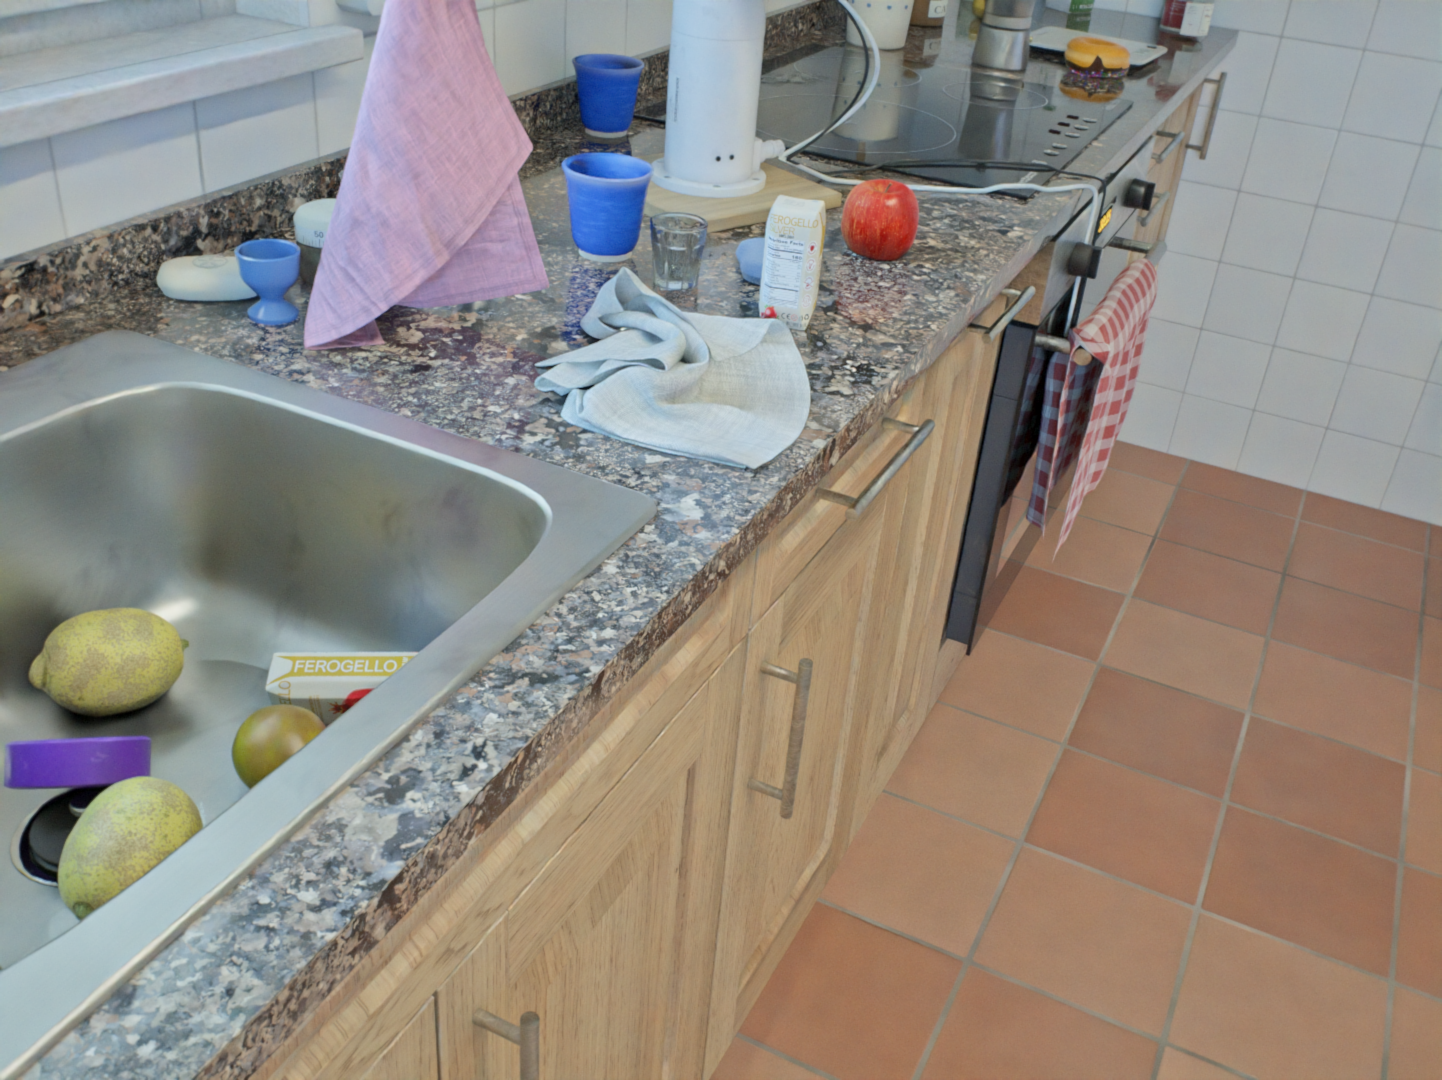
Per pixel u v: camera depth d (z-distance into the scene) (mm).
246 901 583
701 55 1368
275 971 553
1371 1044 1691
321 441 967
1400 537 2818
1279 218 2753
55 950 548
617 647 760
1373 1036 1702
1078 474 1715
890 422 1265
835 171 1581
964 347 1507
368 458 953
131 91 1062
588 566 823
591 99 1614
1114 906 1859
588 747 880
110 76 1064
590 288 1220
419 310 1147
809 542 1167
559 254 1288
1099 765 2113
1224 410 2972
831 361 1122
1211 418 2992
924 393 1380
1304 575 2656
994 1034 1660
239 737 874
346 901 587
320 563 1015
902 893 1849
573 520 866
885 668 1591
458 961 779
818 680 1333
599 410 974
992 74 2121
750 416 999
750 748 1185
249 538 1035
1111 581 2581
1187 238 2849
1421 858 1988
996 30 2131
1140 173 1993
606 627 776
